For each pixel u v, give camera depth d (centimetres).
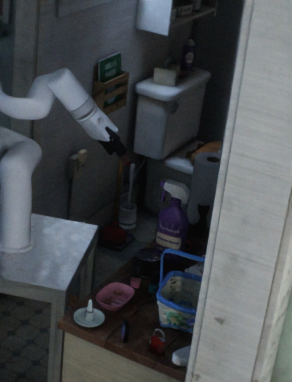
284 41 155.0
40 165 365.9
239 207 172.5
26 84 342.6
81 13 363.2
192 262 261.9
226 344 186.7
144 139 437.6
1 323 362.1
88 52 379.0
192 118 456.6
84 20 367.2
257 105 162.4
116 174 444.2
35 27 330.6
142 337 224.2
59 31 351.9
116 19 392.7
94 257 273.0
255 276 176.6
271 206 168.8
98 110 232.8
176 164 440.1
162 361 215.7
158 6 401.6
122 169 418.5
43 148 363.8
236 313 182.4
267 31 155.9
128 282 247.9
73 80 227.4
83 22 367.0
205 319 187.1
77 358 230.4
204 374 193.0
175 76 426.9
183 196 249.1
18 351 345.9
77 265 247.5
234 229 175.0
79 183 410.0
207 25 469.5
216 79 478.8
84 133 399.1
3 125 359.2
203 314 187.6
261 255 174.0
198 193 278.6
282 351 193.4
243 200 171.5
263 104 161.7
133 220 447.1
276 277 174.7
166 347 221.3
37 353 346.1
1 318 365.4
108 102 401.1
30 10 328.5
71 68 370.1
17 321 364.7
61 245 256.9
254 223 172.1
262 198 169.1
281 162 164.2
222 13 462.4
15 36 336.7
